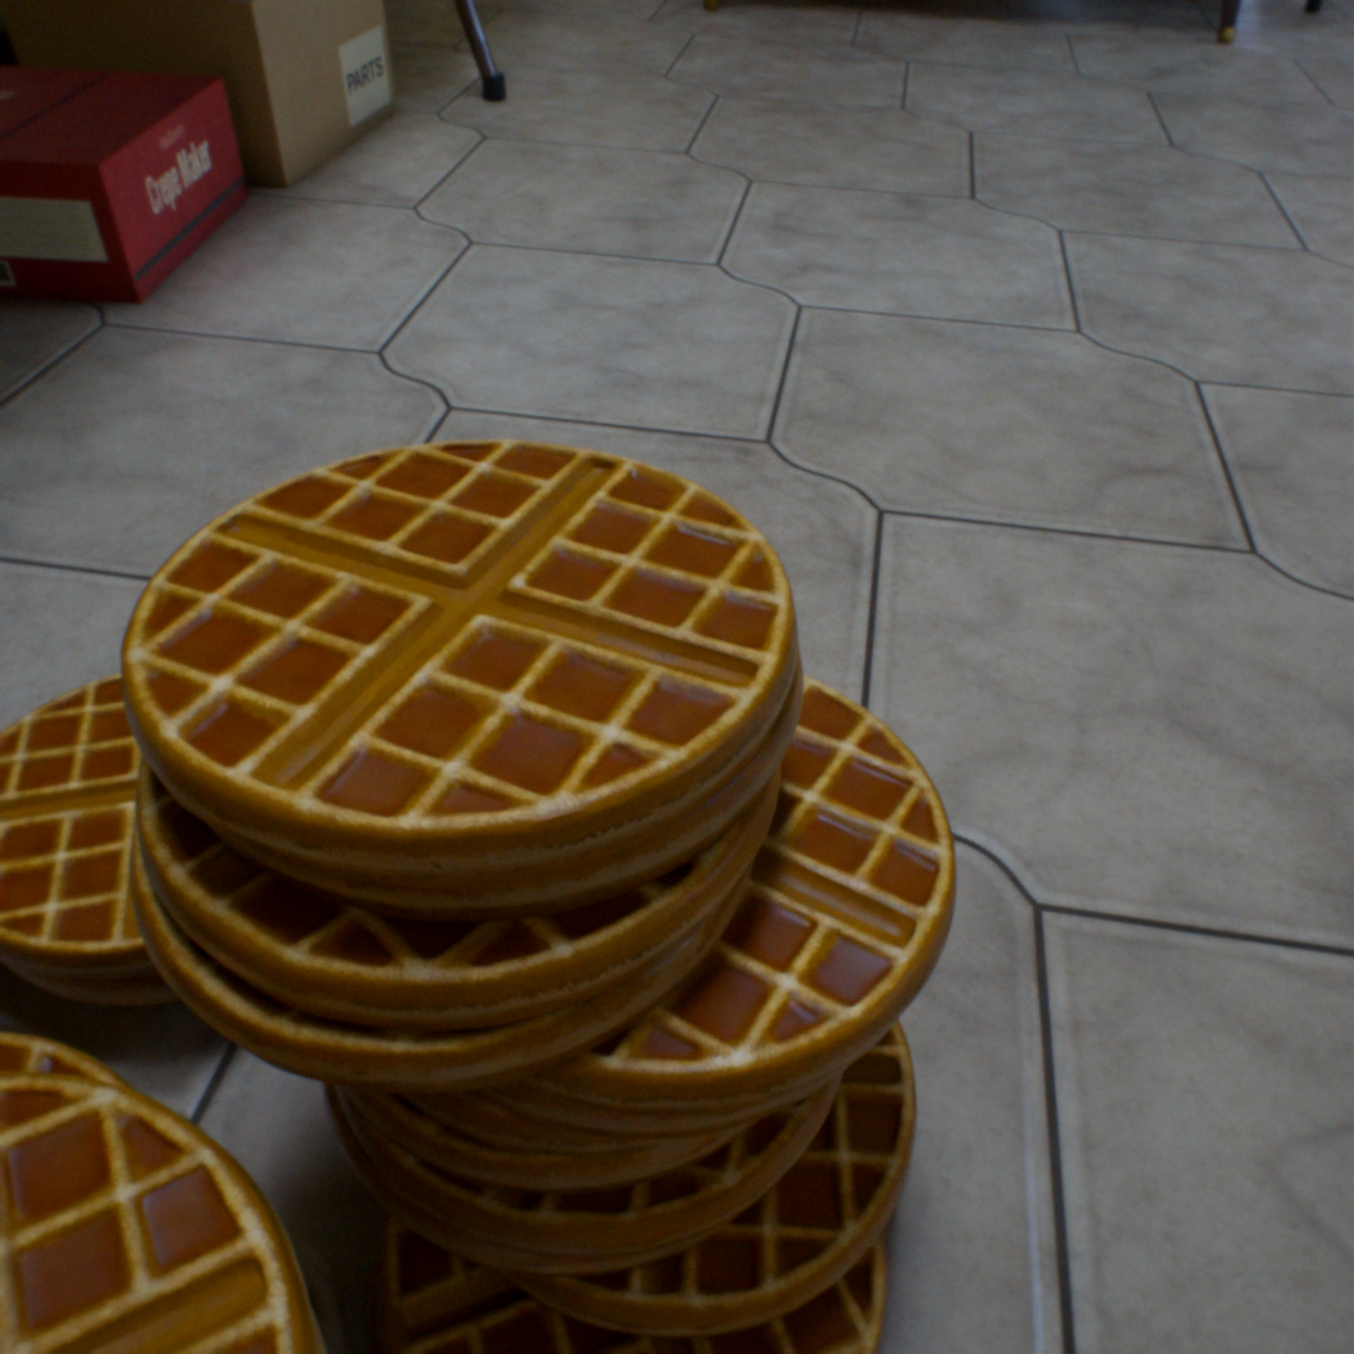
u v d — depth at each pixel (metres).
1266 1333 0.413
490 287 1.086
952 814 0.598
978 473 0.855
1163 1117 0.475
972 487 0.840
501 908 0.262
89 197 0.976
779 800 0.354
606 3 2.004
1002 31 1.917
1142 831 0.593
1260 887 0.567
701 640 0.290
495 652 0.287
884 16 1.980
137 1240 0.249
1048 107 1.586
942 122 1.521
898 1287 0.422
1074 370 0.986
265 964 0.259
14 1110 0.271
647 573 0.314
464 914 0.262
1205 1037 0.503
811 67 1.715
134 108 1.078
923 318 1.058
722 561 0.323
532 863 0.247
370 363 0.963
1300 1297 0.423
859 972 0.305
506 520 0.332
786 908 0.320
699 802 0.267
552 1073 0.282
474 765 0.255
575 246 1.168
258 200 1.243
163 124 1.057
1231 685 0.681
